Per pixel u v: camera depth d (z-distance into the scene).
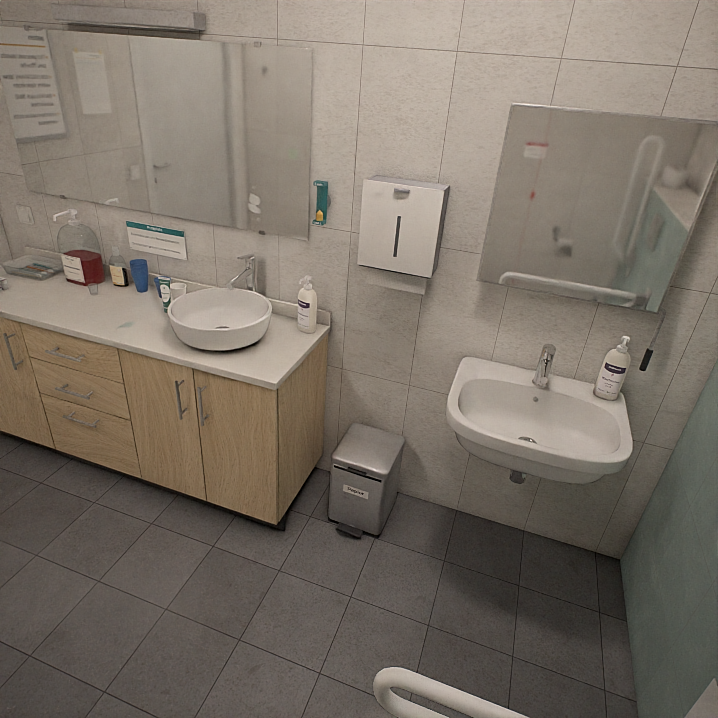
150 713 1.557
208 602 1.882
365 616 1.876
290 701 1.612
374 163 1.777
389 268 1.794
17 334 2.093
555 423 1.829
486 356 1.962
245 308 2.096
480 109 1.593
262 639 1.777
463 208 1.744
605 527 2.130
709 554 1.436
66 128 2.127
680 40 1.362
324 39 1.653
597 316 1.756
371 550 2.132
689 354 1.711
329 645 1.775
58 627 1.765
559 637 1.857
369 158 1.775
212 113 1.883
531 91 1.526
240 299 2.095
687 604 1.494
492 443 1.563
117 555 2.029
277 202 1.956
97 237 2.349
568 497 2.124
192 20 1.696
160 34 1.826
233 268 2.173
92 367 2.028
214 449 2.003
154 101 1.939
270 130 1.838
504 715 0.898
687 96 1.409
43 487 2.309
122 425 2.131
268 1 1.658
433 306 1.943
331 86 1.710
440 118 1.642
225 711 1.575
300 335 2.031
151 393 1.980
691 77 1.388
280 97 1.773
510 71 1.521
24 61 2.051
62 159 2.205
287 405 1.896
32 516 2.166
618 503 2.057
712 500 1.492
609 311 1.735
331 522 2.246
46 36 1.969
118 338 1.913
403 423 2.239
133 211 2.215
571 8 1.408
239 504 2.105
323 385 2.252
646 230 1.537
